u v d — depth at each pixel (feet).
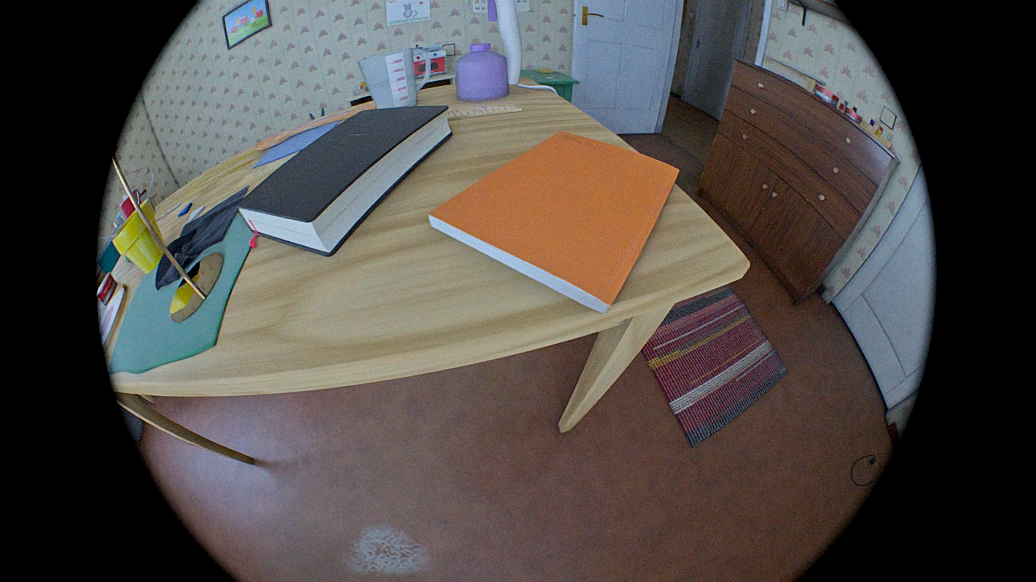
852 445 1.633
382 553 1.677
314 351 0.495
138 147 2.324
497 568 1.680
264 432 2.334
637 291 0.588
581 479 2.278
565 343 3.296
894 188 1.521
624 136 7.350
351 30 4.213
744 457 2.138
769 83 2.714
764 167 3.482
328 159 0.785
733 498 1.852
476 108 1.365
